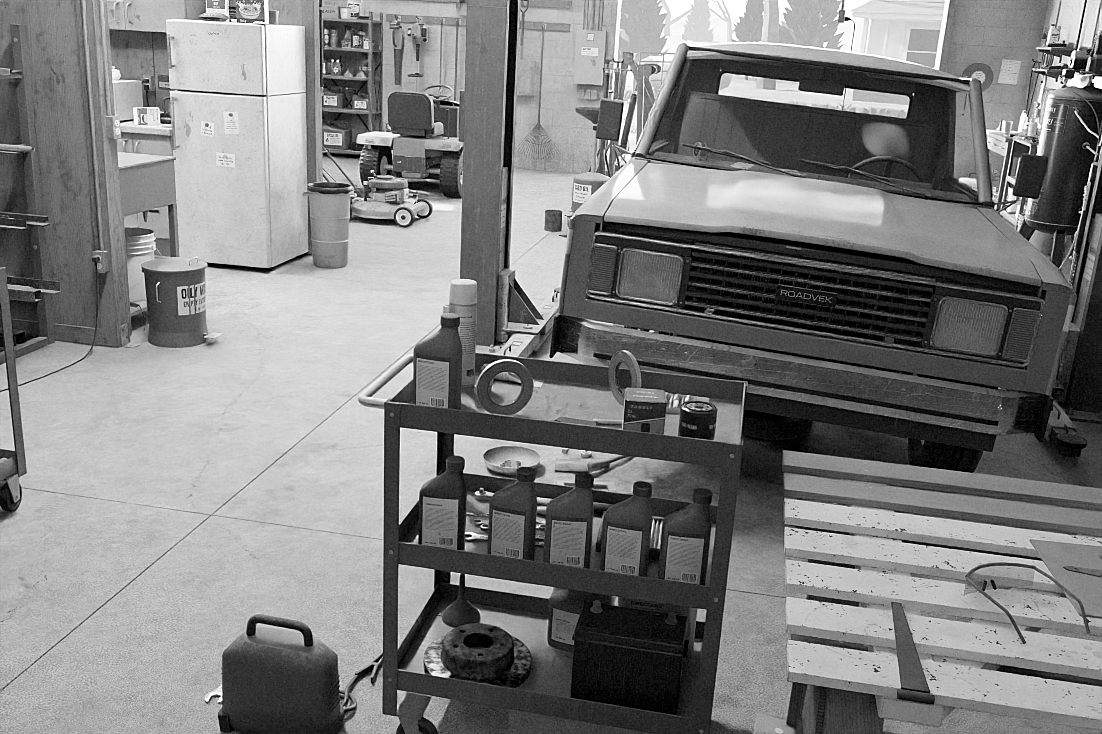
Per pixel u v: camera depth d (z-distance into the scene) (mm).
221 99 6803
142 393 4757
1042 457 4588
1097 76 8170
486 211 5483
